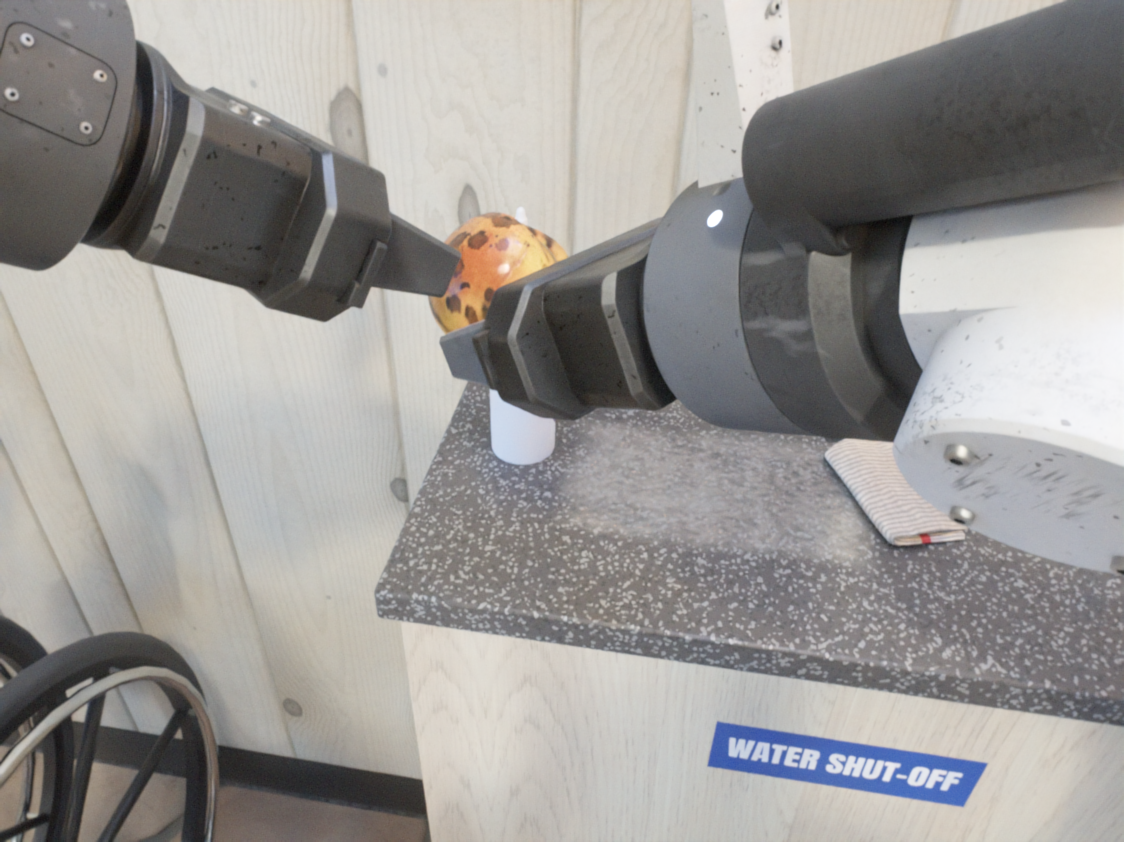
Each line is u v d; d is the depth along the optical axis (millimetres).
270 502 955
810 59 597
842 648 479
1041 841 553
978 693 473
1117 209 170
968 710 490
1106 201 172
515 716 566
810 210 205
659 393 298
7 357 889
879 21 577
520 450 591
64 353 873
